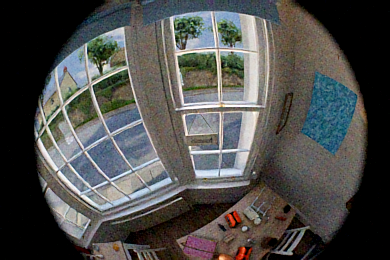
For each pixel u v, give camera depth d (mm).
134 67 405
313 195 673
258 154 829
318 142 587
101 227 562
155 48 379
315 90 461
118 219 743
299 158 891
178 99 656
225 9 200
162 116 639
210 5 191
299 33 258
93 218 506
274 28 238
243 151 856
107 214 683
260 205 851
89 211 480
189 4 187
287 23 228
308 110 618
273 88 486
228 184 1110
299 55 438
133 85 484
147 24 245
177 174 995
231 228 718
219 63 508
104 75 339
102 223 578
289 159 1041
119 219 752
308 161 768
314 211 592
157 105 587
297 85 645
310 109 592
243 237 611
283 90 549
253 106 612
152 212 932
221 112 653
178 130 722
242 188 1255
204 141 762
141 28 269
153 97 550
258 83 554
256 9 161
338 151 352
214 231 718
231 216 762
